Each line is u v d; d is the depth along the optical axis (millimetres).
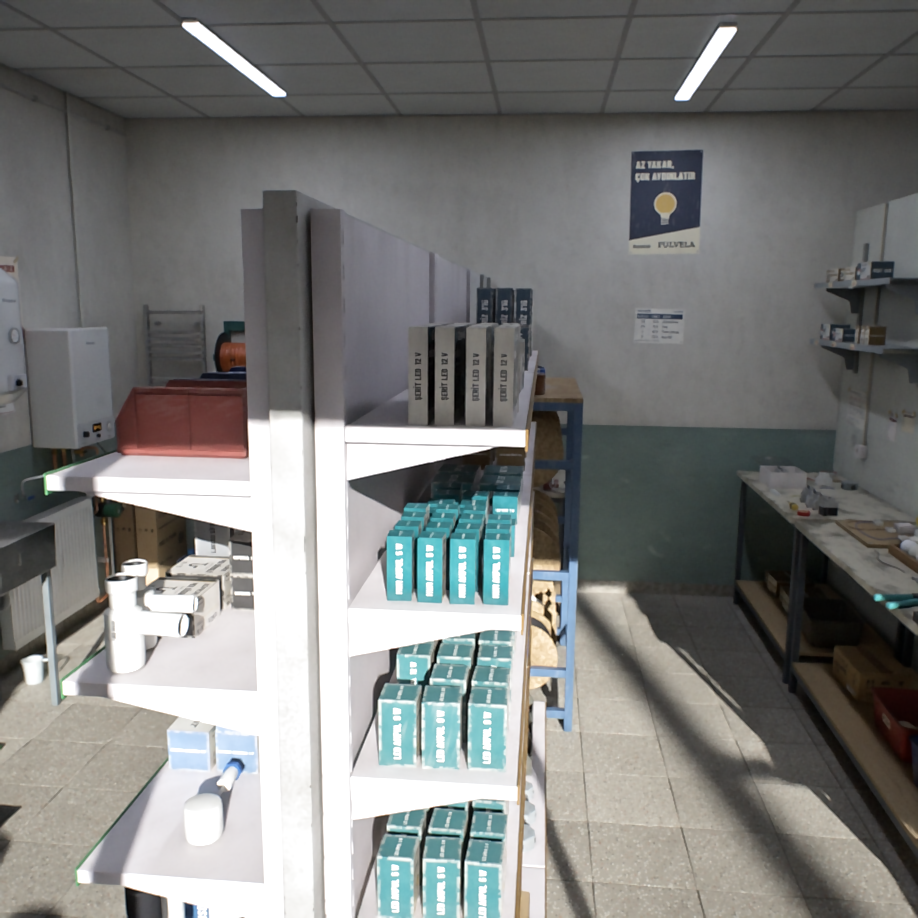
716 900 2701
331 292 1265
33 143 4415
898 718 3508
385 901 1488
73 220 4807
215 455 1522
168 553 5484
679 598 5482
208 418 1514
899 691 3501
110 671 1466
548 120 5111
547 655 3792
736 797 3268
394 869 1475
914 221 4220
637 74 4214
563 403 3506
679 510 5450
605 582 5576
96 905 2652
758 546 5442
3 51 3928
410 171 5240
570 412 4473
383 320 1676
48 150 4549
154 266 5496
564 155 5138
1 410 4201
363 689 1576
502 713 1406
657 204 5135
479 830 1549
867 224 4838
